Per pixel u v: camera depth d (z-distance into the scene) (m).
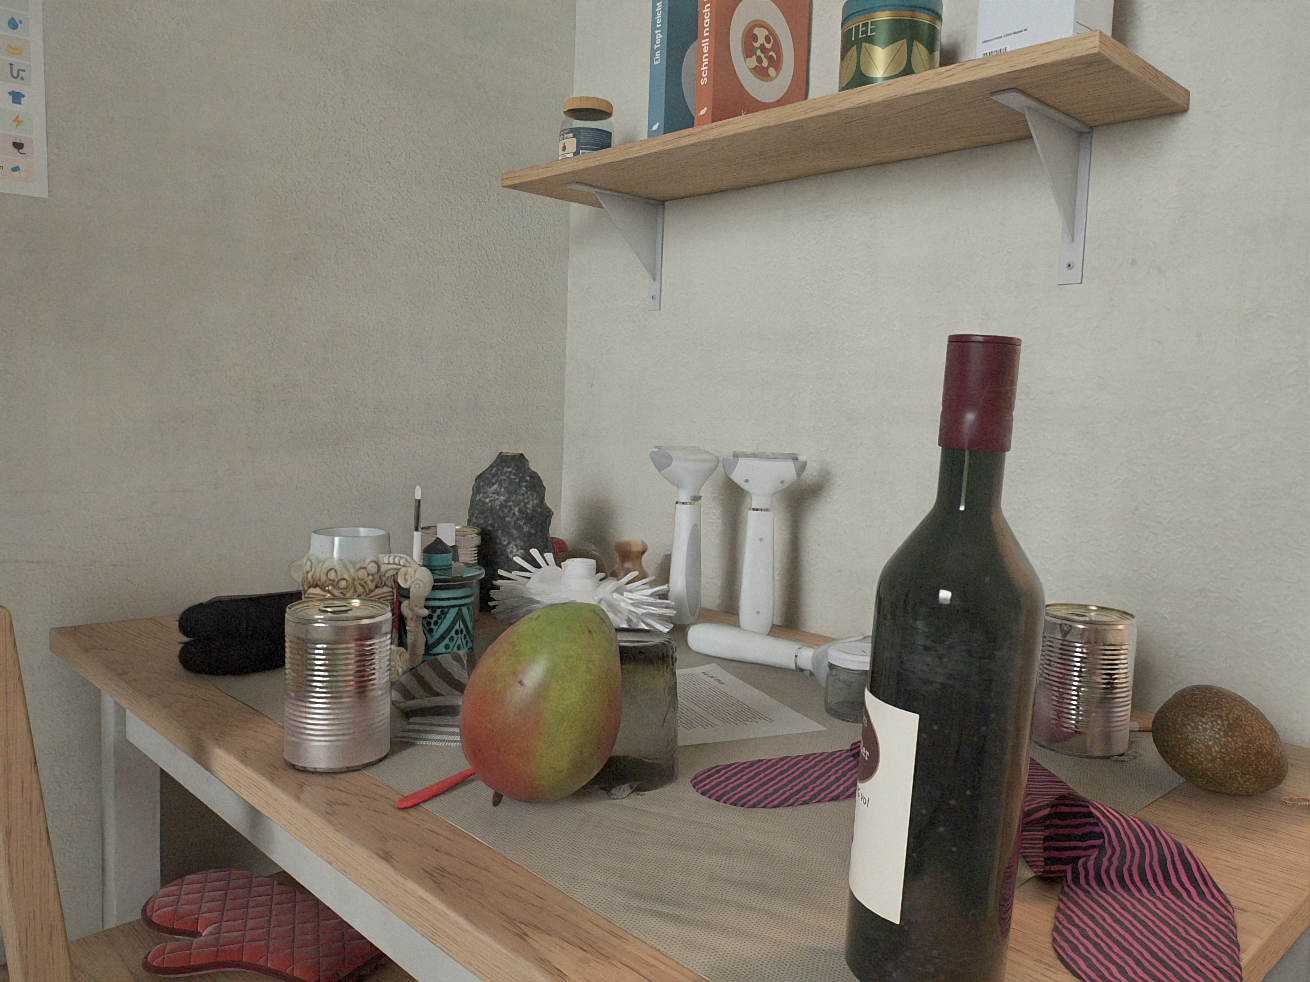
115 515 1.155
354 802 0.660
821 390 1.230
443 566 0.963
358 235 1.330
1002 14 0.889
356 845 0.599
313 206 1.284
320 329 1.304
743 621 1.156
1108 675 0.789
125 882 1.098
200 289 1.198
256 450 1.260
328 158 1.293
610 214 1.362
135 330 1.153
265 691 0.895
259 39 1.221
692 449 1.228
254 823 0.839
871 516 1.183
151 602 1.190
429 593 0.855
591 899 0.540
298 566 1.229
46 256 1.086
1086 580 1.003
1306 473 0.864
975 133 1.019
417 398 1.410
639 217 1.399
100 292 1.125
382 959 1.004
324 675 0.701
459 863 0.579
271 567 1.286
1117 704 0.794
